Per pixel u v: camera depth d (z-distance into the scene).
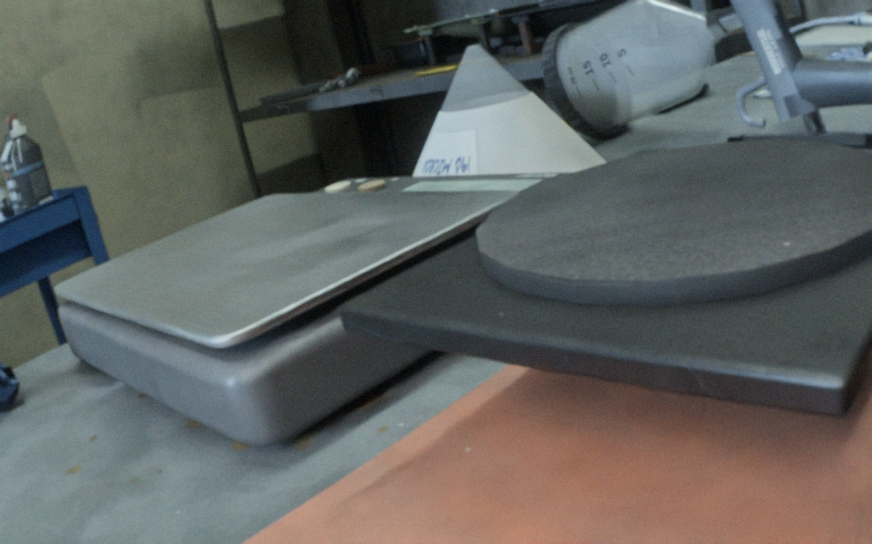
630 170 0.234
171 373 0.265
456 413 0.225
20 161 1.412
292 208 0.403
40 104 3.015
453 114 0.514
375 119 3.815
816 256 0.139
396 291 0.195
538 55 2.254
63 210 1.449
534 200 0.225
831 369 0.109
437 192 0.357
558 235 0.187
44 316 3.108
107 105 3.254
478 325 0.162
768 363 0.117
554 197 0.223
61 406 0.331
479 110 0.504
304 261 0.295
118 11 3.231
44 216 1.419
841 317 0.124
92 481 0.254
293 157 3.998
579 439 0.196
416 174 0.538
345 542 0.176
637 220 0.184
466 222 0.299
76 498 0.243
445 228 0.293
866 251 0.143
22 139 1.424
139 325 0.302
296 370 0.242
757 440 0.173
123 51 3.278
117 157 3.316
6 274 1.397
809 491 0.148
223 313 0.256
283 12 3.875
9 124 1.506
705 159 0.227
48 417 0.321
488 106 0.504
